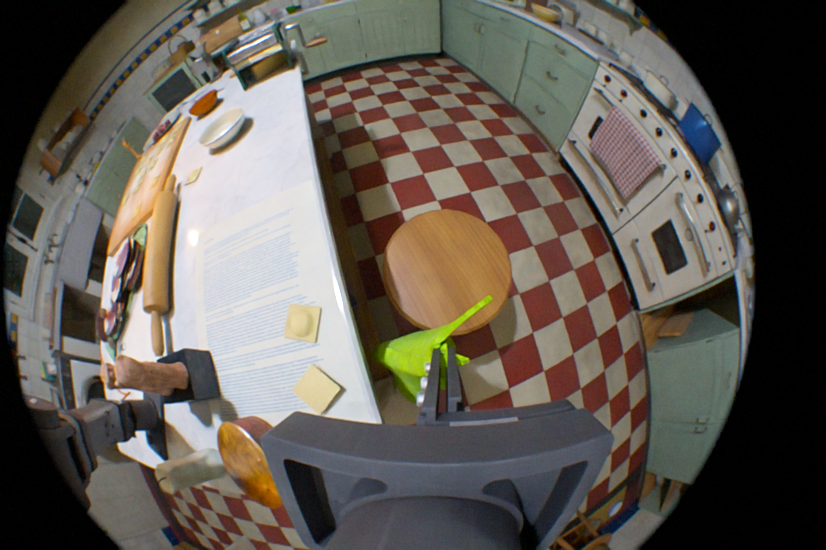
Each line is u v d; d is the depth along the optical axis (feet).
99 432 0.272
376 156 4.541
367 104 5.192
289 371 0.876
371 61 5.771
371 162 4.505
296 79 1.595
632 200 2.249
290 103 1.443
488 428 0.179
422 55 5.776
